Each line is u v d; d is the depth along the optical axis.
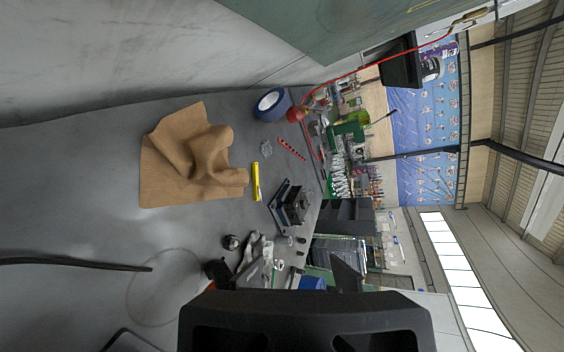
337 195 4.649
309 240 0.690
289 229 0.552
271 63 0.374
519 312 4.796
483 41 6.409
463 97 7.370
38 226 0.114
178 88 0.287
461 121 7.829
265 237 0.429
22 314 0.099
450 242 8.582
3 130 0.104
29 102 0.115
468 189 9.824
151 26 0.121
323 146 1.220
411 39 0.532
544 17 4.482
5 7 0.062
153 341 0.172
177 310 0.211
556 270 5.288
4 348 0.094
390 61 0.888
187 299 0.228
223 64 0.271
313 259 2.100
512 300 5.111
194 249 0.257
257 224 0.410
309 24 0.207
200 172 0.241
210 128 0.309
